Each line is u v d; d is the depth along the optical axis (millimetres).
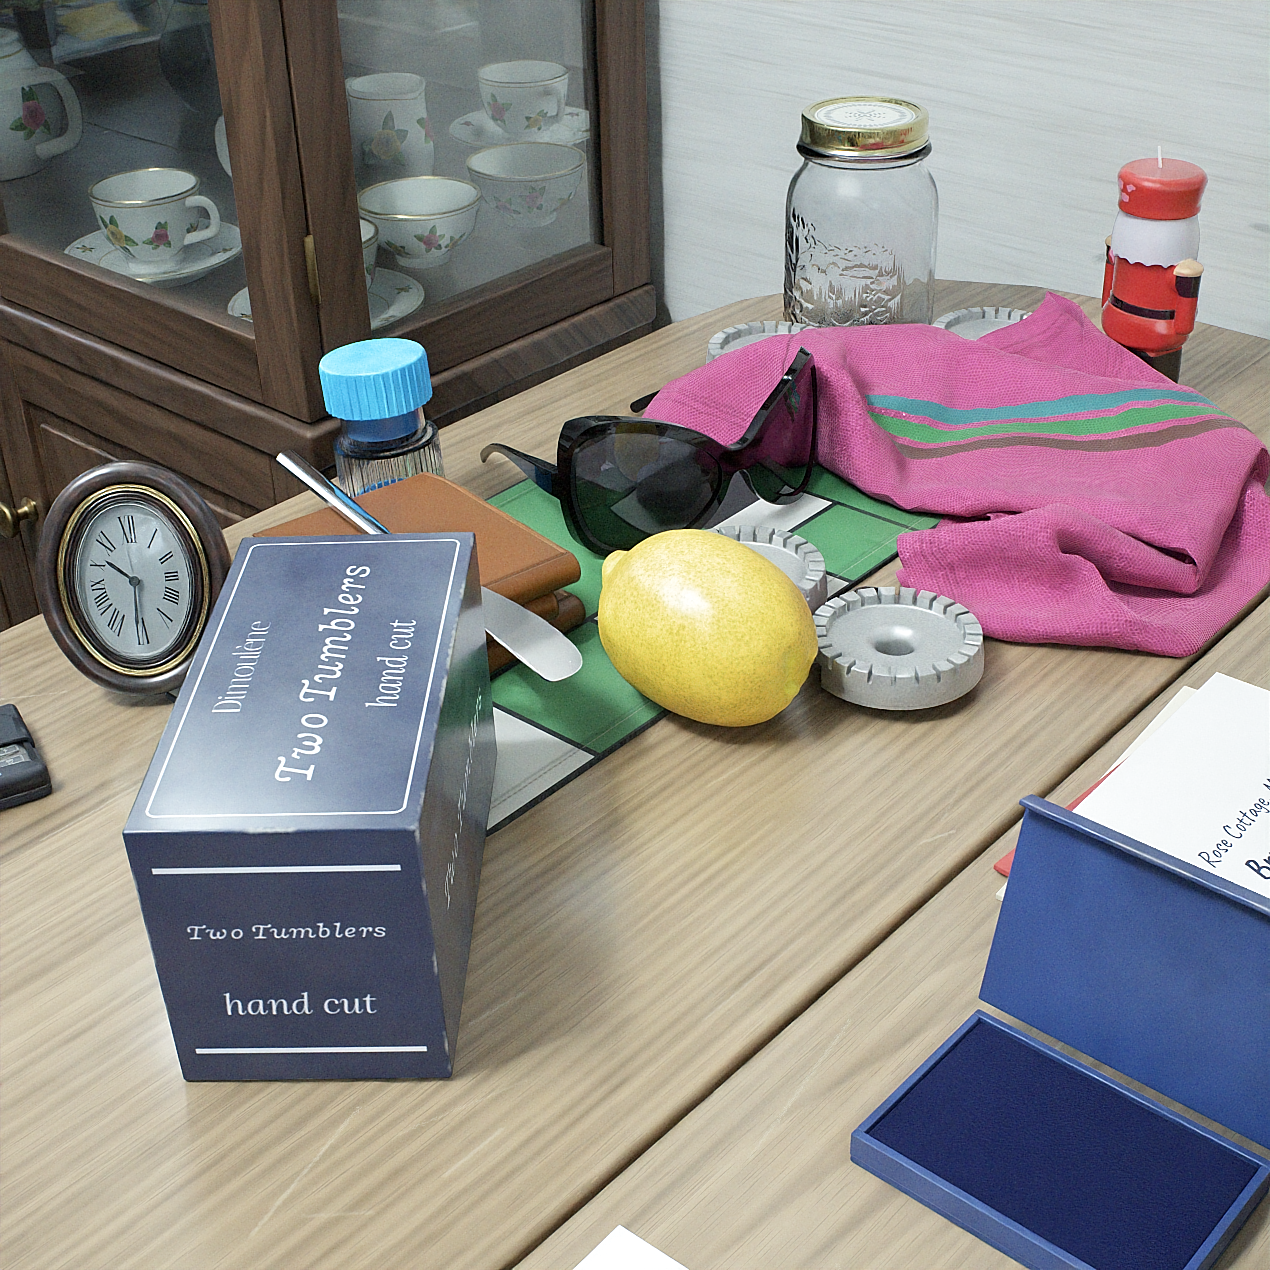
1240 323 1091
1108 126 1095
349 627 596
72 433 1408
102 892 643
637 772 697
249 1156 536
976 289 1124
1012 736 711
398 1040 550
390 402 819
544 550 757
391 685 566
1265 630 774
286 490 1220
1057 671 750
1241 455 841
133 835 509
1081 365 968
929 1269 495
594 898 634
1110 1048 537
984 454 891
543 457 935
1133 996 529
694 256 1367
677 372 1025
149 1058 572
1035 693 737
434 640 587
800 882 638
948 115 1167
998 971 558
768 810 675
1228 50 1025
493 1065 566
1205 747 690
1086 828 523
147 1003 594
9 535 1479
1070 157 1121
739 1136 538
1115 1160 512
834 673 721
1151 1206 498
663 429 803
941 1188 505
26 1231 513
